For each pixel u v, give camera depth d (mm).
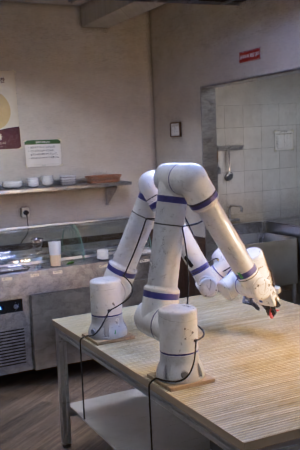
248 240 6450
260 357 3097
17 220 5536
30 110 5502
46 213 5637
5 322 4880
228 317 3802
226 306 4051
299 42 4194
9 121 5436
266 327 3574
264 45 4499
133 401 4005
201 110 5258
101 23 5496
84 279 5059
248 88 6381
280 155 6611
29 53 5459
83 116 5700
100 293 3412
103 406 3953
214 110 5307
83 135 5715
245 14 4655
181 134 5573
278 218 6671
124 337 3447
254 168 6495
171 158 5767
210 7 5026
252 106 6419
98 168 5801
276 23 4372
